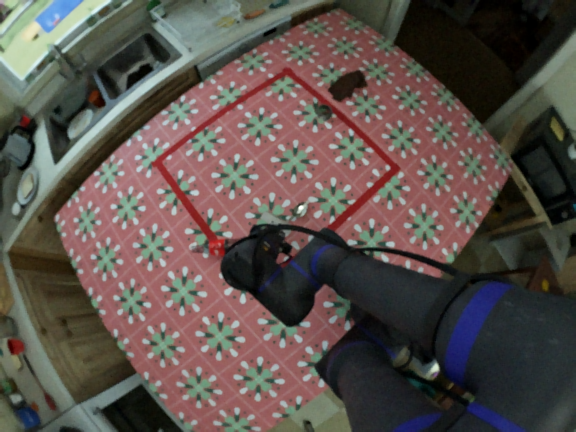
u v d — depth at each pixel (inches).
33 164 37.72
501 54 88.52
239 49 46.72
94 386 38.11
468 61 85.28
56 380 29.01
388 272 13.65
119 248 36.90
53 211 43.08
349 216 37.50
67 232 37.56
